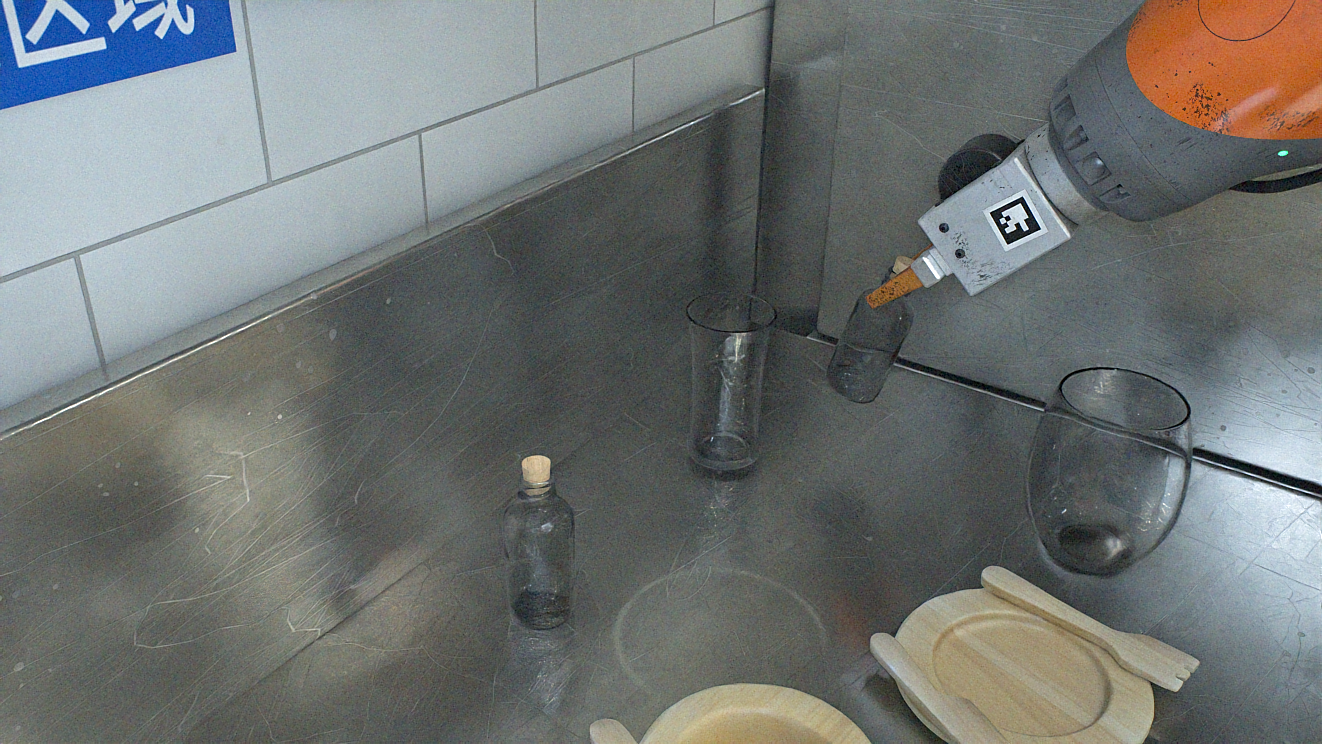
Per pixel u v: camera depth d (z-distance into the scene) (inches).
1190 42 22.59
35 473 18.65
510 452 29.62
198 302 21.35
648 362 34.20
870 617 26.57
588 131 29.85
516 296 27.92
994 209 26.53
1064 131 24.93
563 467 31.50
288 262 22.85
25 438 18.33
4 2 16.84
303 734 23.21
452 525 28.45
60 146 18.31
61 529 19.35
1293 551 29.02
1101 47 24.75
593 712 23.88
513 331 28.23
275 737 23.12
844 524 29.57
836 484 31.09
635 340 33.20
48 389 19.36
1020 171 25.91
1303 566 28.51
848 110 34.42
